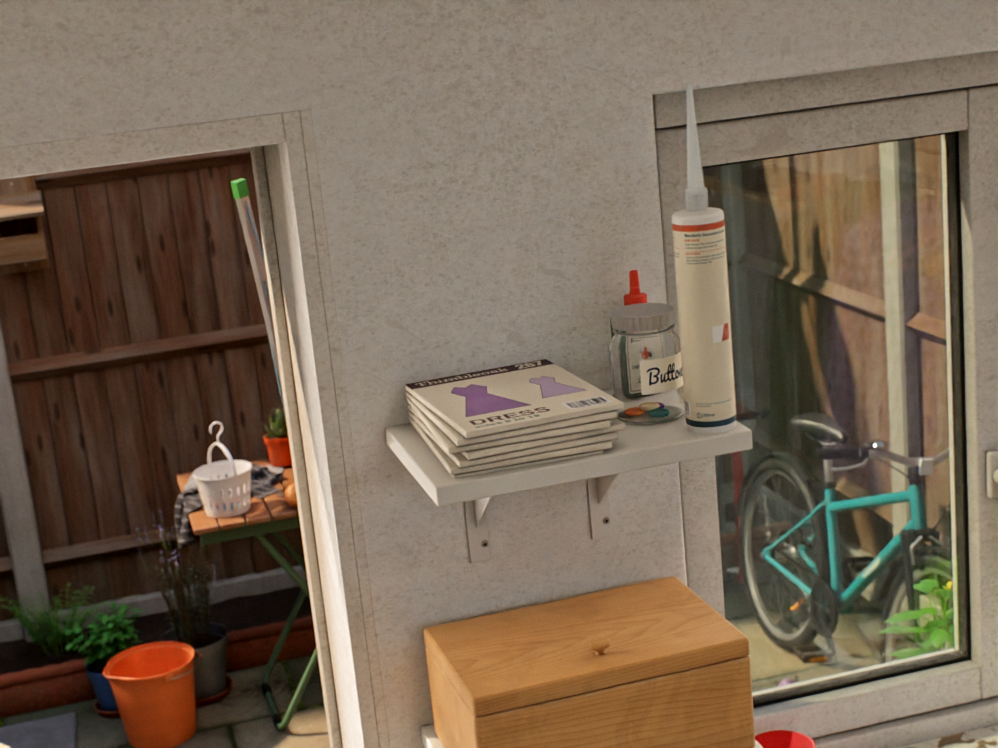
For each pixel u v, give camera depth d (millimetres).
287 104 1647
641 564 1868
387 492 1768
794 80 1936
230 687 5241
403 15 1658
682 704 1668
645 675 1648
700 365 1588
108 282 5495
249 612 5693
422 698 1833
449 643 1737
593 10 1709
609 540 1850
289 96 1646
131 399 5604
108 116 1604
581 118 1731
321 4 1634
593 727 1644
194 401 5664
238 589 5826
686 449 1589
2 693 5252
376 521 1772
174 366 5614
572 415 1561
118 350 5534
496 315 1755
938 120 2010
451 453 1539
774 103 1935
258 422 5742
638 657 1655
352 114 1667
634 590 1826
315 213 1678
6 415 5448
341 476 1749
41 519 5610
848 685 2189
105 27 1585
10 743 5054
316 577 1965
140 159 1620
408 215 1705
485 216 1728
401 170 1693
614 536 1851
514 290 1754
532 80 1708
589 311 1782
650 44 1733
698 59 1751
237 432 5720
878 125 1990
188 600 5207
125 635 5099
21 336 5459
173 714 4897
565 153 1735
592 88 1727
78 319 5495
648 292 1796
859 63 1801
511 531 1816
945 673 2199
